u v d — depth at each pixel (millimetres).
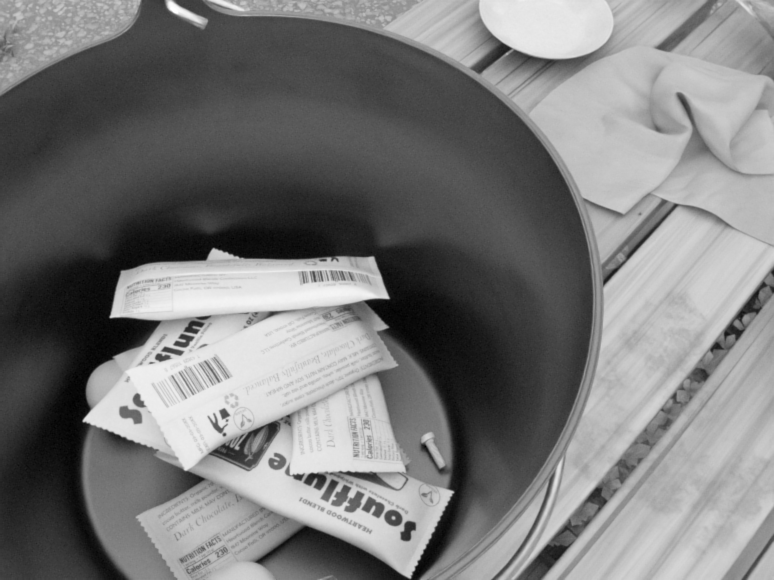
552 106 756
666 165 711
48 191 507
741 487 582
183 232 596
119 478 573
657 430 1091
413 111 504
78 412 587
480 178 492
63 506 533
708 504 576
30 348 529
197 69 513
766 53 805
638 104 753
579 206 416
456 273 548
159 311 522
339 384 536
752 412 611
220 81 521
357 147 542
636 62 781
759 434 602
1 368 498
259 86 525
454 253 541
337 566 547
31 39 1898
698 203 698
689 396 1122
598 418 608
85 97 494
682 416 609
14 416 505
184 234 597
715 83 731
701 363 1147
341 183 568
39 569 410
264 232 612
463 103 476
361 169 553
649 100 761
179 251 606
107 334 601
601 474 587
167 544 525
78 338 575
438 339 597
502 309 507
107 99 503
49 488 523
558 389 410
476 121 476
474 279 532
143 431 491
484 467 512
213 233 606
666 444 598
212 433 479
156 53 498
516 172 465
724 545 561
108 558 544
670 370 628
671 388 621
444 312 577
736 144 721
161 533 526
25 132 478
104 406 497
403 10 1956
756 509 574
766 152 711
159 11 476
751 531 566
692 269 674
